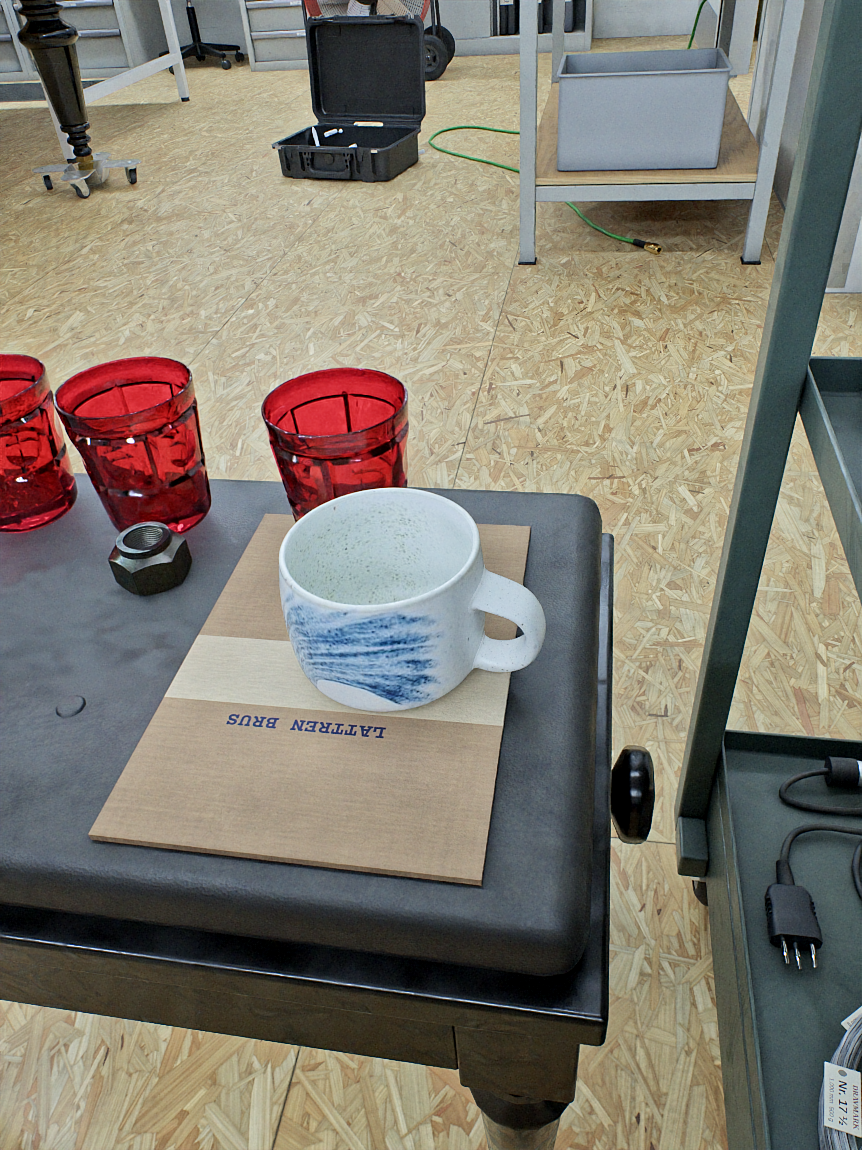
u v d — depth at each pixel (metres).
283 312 2.157
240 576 0.526
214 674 0.461
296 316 2.132
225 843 0.378
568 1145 0.710
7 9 5.124
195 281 2.370
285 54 5.054
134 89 4.887
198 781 0.406
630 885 0.888
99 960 0.400
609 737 0.477
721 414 1.632
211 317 2.159
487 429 1.640
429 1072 0.760
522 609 0.411
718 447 1.541
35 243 2.728
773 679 1.099
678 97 2.064
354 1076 0.761
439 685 0.417
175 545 0.522
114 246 2.656
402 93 3.199
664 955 0.829
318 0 4.634
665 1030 0.776
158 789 0.403
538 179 2.185
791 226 0.465
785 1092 0.552
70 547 0.569
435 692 0.419
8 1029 0.811
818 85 0.423
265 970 0.385
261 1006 0.437
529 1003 0.367
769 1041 0.576
